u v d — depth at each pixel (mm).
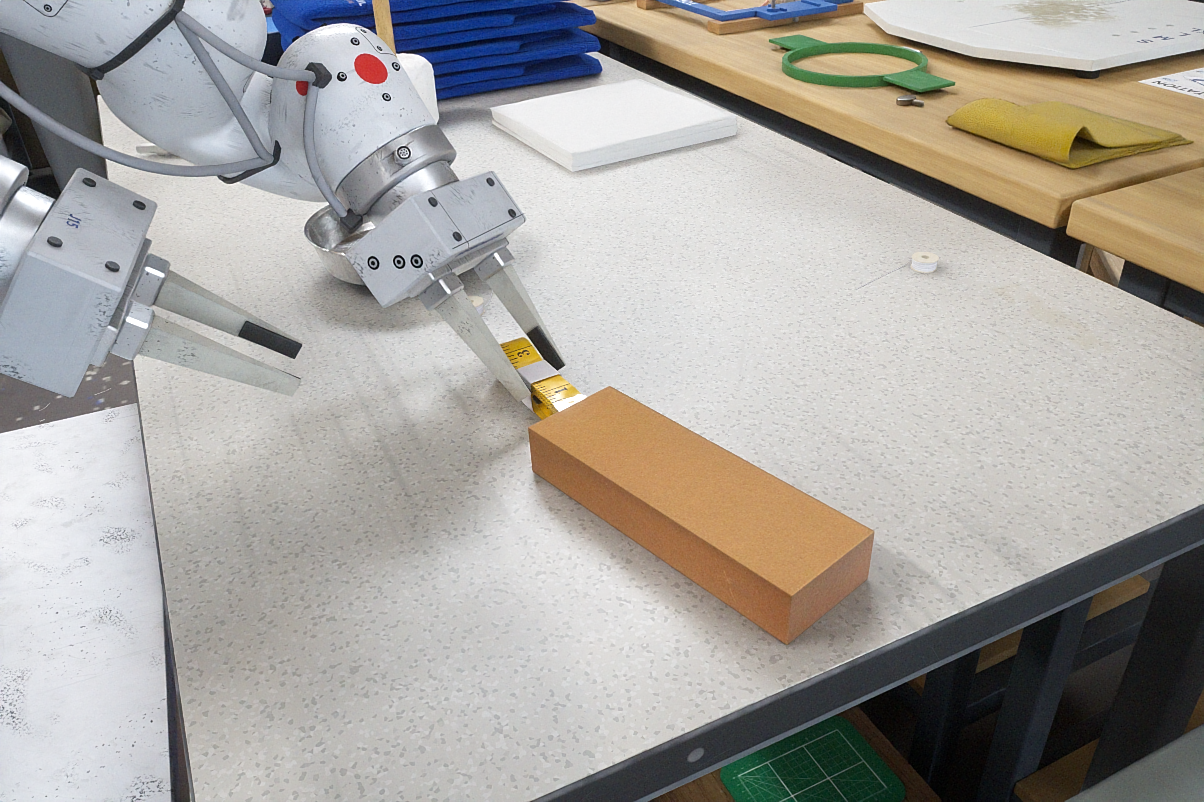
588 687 424
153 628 645
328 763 397
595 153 988
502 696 422
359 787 387
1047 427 574
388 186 570
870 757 1127
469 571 490
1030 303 706
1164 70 1065
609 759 393
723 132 1052
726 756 422
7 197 419
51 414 2265
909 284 739
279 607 474
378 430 602
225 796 386
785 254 795
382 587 483
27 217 429
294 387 497
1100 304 700
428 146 576
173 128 569
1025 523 503
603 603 467
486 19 1197
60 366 430
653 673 430
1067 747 1150
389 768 394
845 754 1132
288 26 1209
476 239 579
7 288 428
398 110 572
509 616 463
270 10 1613
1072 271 747
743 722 415
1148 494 518
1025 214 809
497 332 703
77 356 429
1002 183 822
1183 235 699
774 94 1084
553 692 423
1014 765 1080
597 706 416
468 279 780
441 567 494
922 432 575
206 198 966
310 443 593
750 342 675
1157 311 687
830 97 1029
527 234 853
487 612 466
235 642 456
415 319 726
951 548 489
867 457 557
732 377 637
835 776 1108
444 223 561
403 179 577
